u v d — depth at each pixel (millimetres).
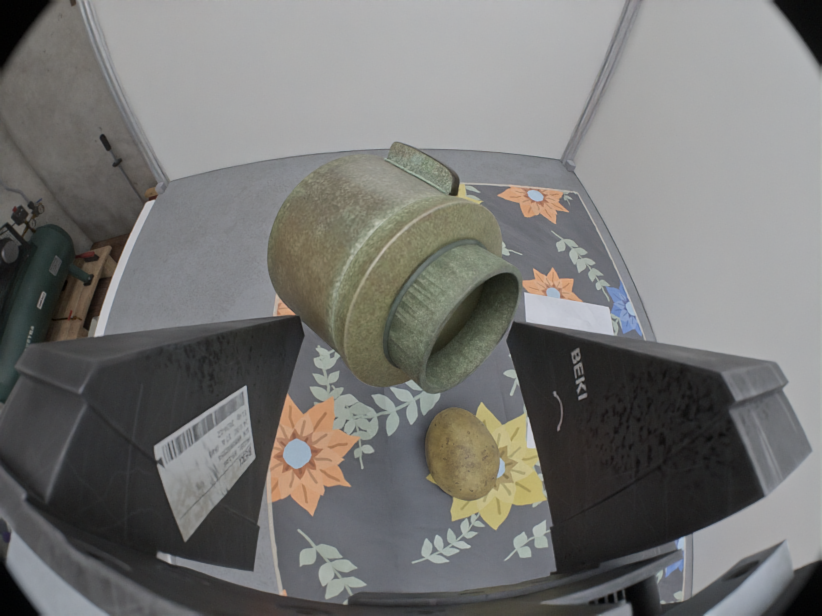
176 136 421
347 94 438
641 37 272
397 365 103
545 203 514
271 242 111
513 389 357
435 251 90
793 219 143
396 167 112
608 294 432
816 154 87
